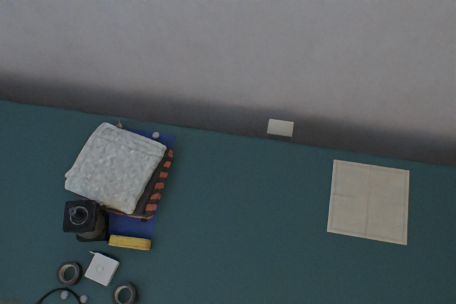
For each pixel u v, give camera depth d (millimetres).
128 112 1361
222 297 871
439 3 735
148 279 891
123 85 1205
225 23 884
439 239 890
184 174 969
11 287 900
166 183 963
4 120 1041
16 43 1105
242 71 1033
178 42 973
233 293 873
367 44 863
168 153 977
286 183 949
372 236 898
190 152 987
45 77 1247
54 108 1049
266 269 886
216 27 901
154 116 1353
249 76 1047
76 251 919
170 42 979
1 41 1110
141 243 893
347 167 954
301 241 903
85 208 851
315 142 1312
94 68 1148
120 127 999
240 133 1351
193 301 871
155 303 874
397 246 889
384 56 887
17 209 960
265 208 932
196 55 1007
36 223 946
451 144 1171
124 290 886
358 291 862
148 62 1072
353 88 1013
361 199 927
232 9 842
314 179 949
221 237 914
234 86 1102
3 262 919
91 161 939
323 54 917
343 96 1052
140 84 1182
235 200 941
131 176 922
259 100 1143
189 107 1253
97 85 1233
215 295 873
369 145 1265
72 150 1004
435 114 1050
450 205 913
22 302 888
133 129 1015
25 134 1025
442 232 894
